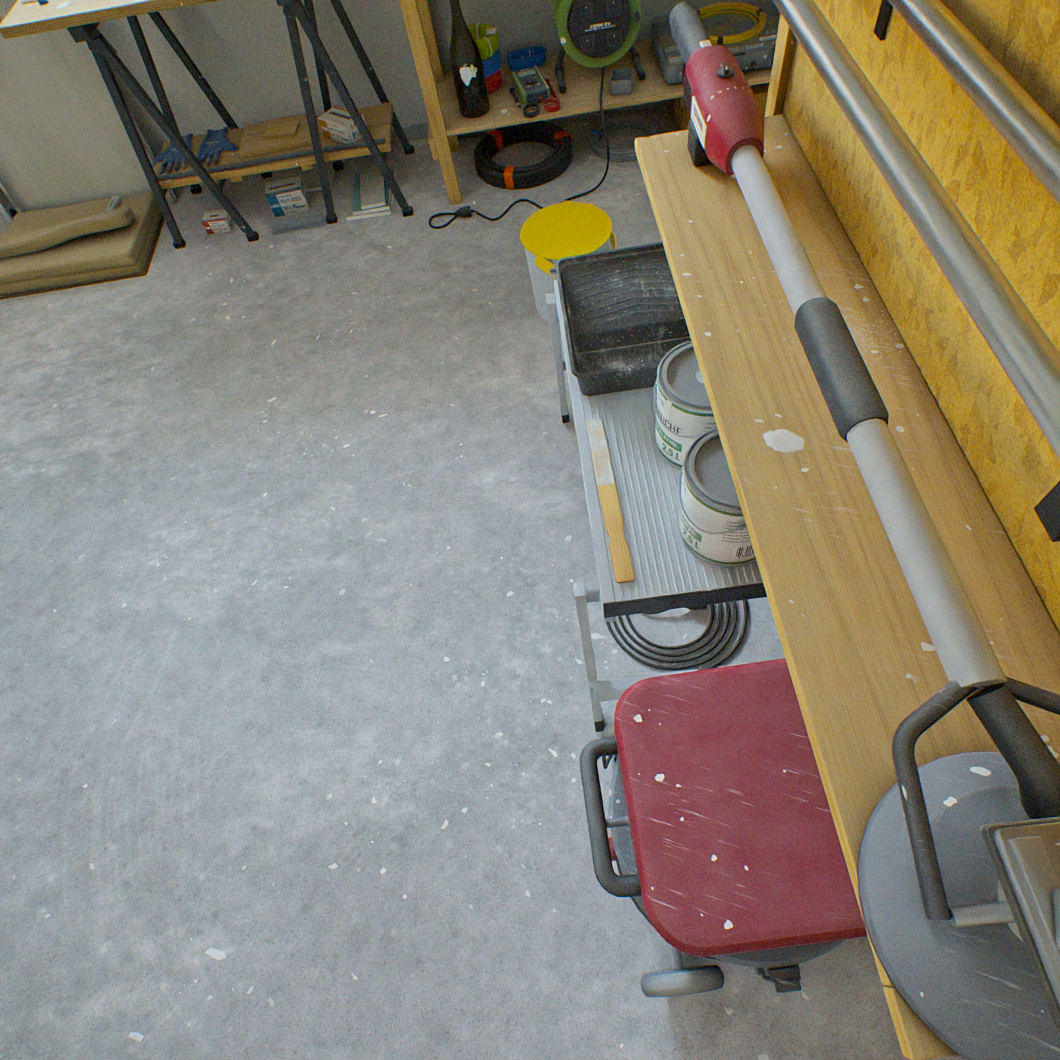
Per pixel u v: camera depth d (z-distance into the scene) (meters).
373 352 2.118
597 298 1.325
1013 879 0.313
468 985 1.225
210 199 2.686
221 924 1.324
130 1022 1.256
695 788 0.836
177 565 1.782
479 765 1.424
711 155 0.964
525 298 2.166
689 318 0.906
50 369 2.258
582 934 1.245
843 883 0.766
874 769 0.593
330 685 1.557
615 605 1.038
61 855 1.429
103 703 1.600
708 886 0.780
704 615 1.539
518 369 2.007
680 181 1.064
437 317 2.168
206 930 1.322
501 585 1.639
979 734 0.597
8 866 1.430
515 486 1.787
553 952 1.236
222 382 2.127
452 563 1.687
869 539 0.707
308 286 2.327
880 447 0.638
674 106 2.560
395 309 2.212
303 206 2.548
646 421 1.207
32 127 2.458
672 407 1.034
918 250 0.784
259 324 2.253
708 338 0.882
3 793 1.514
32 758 1.549
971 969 0.475
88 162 2.557
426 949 1.262
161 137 2.643
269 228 2.535
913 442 0.763
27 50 2.286
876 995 1.149
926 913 0.483
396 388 2.025
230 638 1.651
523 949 1.244
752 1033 1.142
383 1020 1.212
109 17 1.843
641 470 1.155
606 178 2.451
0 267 2.448
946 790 0.542
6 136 2.474
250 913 1.328
